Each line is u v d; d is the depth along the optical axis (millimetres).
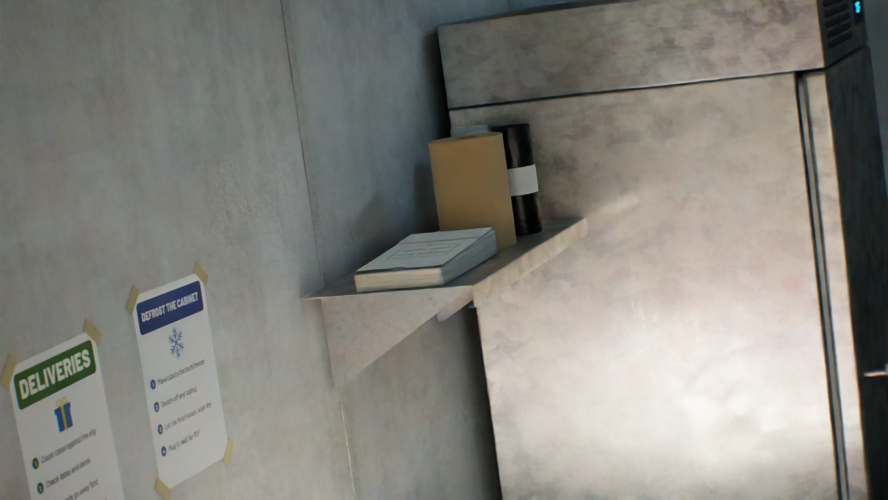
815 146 3467
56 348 2352
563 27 3591
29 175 2327
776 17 3450
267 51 3015
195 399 2688
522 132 3422
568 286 3677
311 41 3182
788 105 3471
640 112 3569
